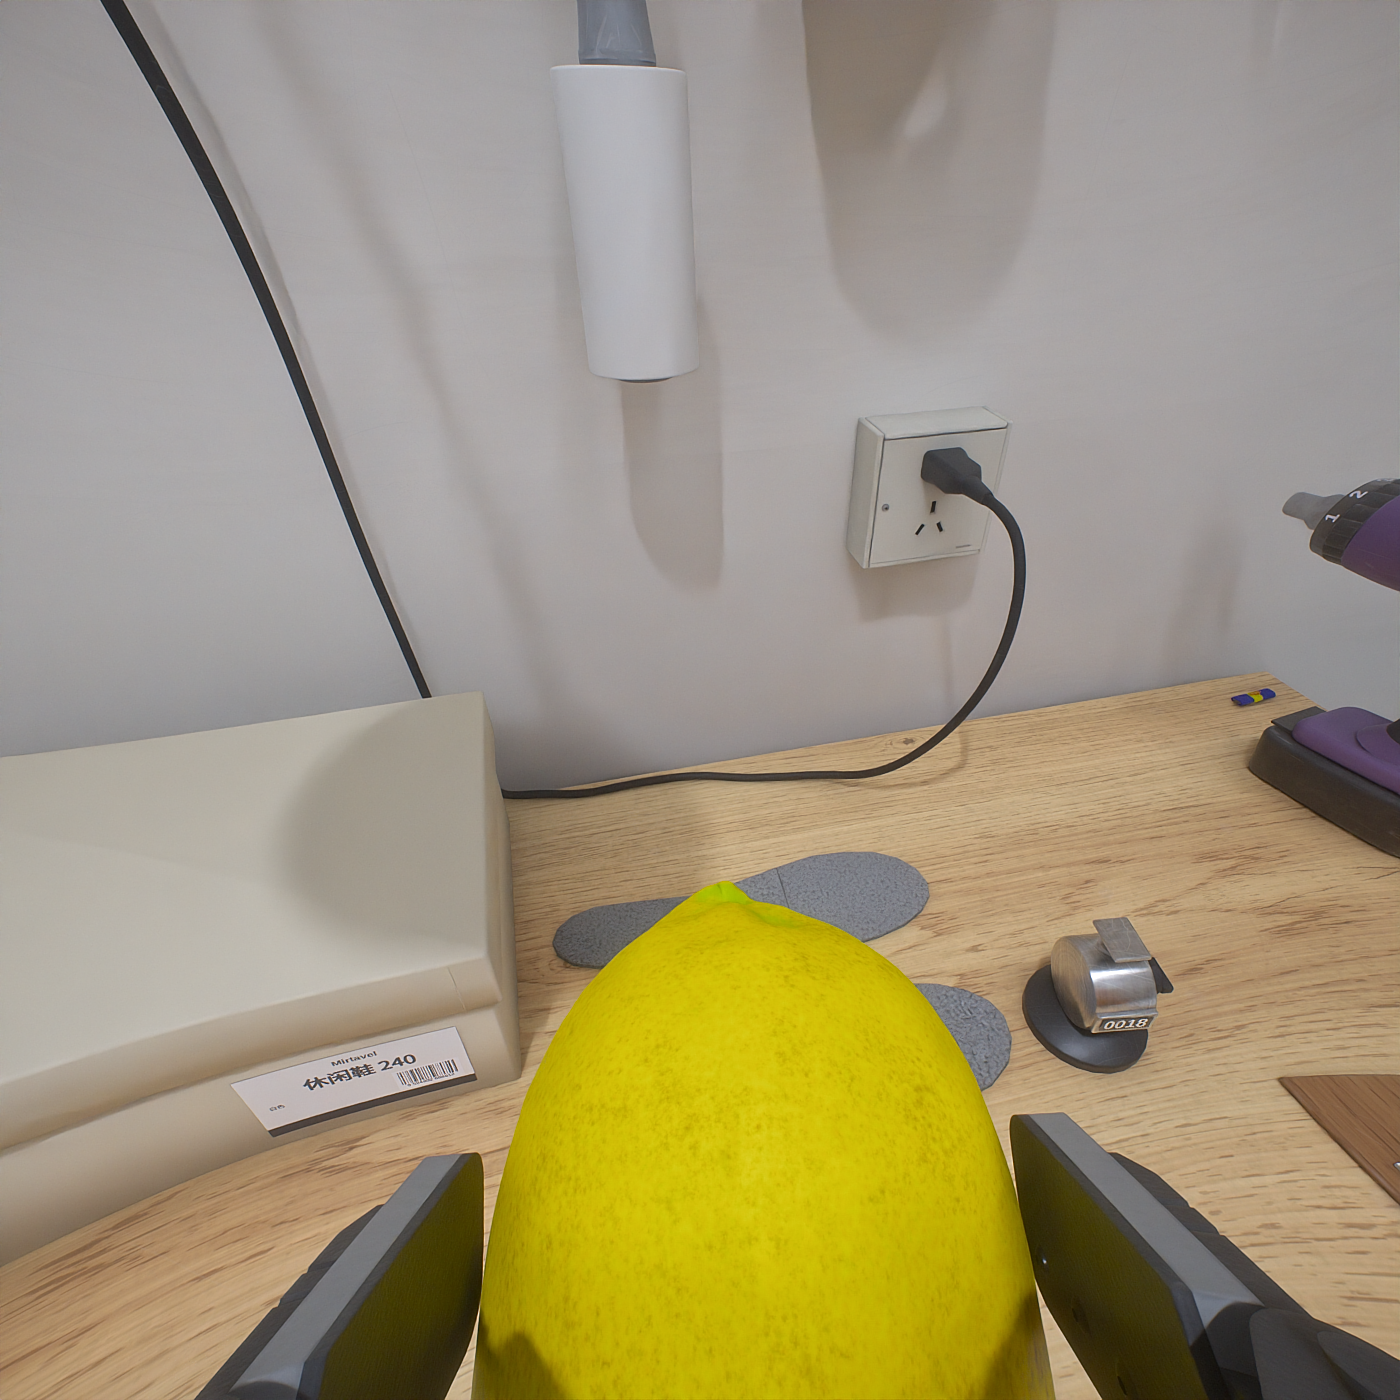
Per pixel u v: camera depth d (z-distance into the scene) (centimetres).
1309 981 44.2
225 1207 36.2
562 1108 10.0
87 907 35.1
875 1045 10.1
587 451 44.6
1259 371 52.1
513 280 38.8
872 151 39.2
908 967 44.7
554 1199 9.4
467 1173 10.5
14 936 34.3
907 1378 8.3
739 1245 8.4
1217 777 57.1
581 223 32.0
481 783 40.9
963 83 38.8
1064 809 54.7
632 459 45.5
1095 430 51.7
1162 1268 7.6
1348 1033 42.1
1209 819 53.8
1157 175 43.5
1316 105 44.3
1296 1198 36.4
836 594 54.7
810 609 55.0
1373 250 49.5
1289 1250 35.1
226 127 34.4
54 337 37.2
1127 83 40.9
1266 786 56.3
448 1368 10.0
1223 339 50.1
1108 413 51.2
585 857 51.5
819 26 36.4
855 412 47.0
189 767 42.2
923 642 59.4
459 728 44.6
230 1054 32.2
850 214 40.6
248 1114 35.6
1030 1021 41.6
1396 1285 35.0
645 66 30.2
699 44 35.6
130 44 32.1
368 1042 34.8
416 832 38.2
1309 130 44.8
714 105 36.7
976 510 49.3
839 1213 8.6
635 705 56.5
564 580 49.2
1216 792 55.9
